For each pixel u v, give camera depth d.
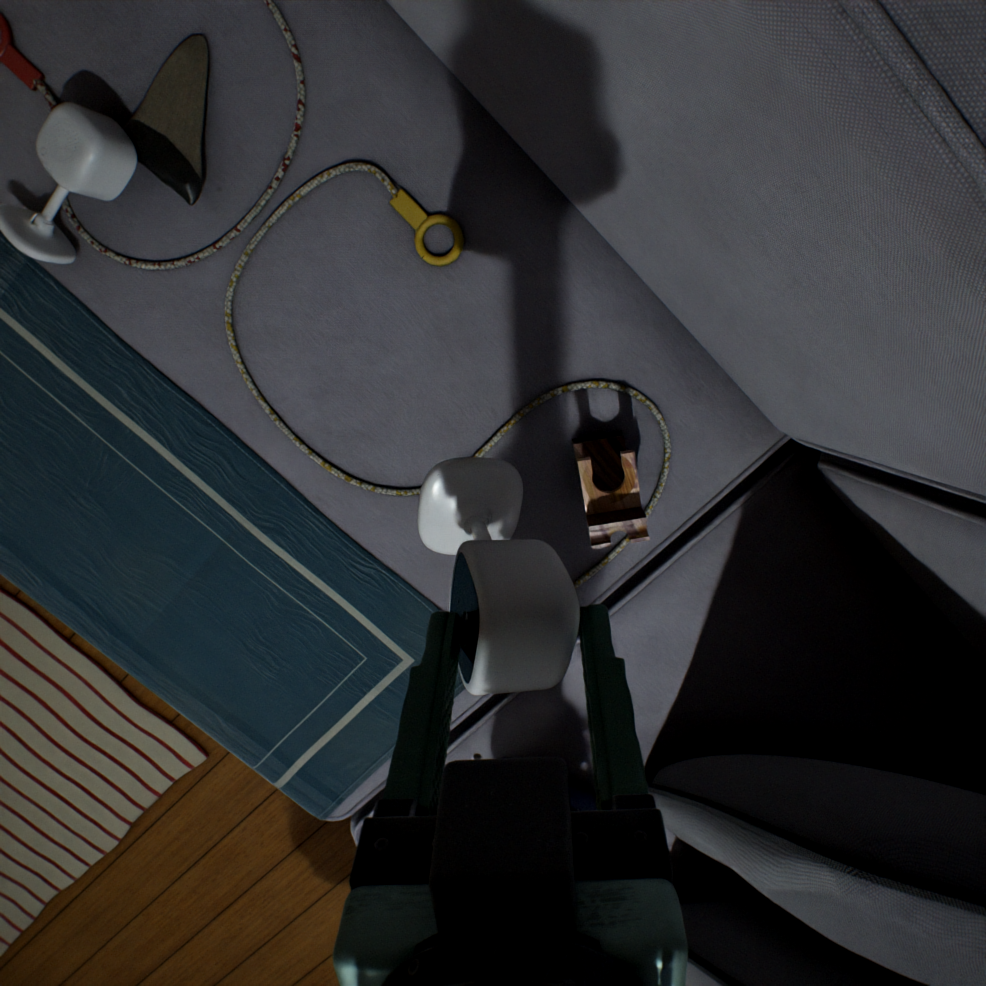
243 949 1.467
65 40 0.549
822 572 0.673
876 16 0.190
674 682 0.714
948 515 0.449
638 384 0.623
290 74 0.553
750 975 0.549
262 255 0.597
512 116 0.492
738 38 0.229
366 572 0.682
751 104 0.253
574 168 0.475
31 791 1.345
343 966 0.157
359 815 0.796
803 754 0.737
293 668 0.719
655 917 0.160
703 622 0.692
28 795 1.348
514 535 0.669
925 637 0.692
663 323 0.606
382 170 0.574
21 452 0.655
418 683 0.252
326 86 0.556
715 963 0.610
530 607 0.265
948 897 0.366
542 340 0.613
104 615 0.706
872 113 0.212
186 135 0.552
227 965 1.483
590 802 0.731
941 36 0.191
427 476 0.348
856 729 0.726
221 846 1.384
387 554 0.678
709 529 0.668
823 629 0.692
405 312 0.609
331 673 0.719
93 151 0.515
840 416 0.444
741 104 0.258
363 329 0.614
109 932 1.462
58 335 0.621
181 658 0.719
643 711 0.725
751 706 0.720
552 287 0.599
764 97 0.243
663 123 0.319
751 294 0.401
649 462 0.644
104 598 0.700
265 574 0.687
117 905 1.439
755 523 0.660
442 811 0.165
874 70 0.202
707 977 0.620
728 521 0.664
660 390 0.624
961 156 0.202
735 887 0.793
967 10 0.188
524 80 0.416
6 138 0.572
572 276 0.596
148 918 1.447
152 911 1.441
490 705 0.745
